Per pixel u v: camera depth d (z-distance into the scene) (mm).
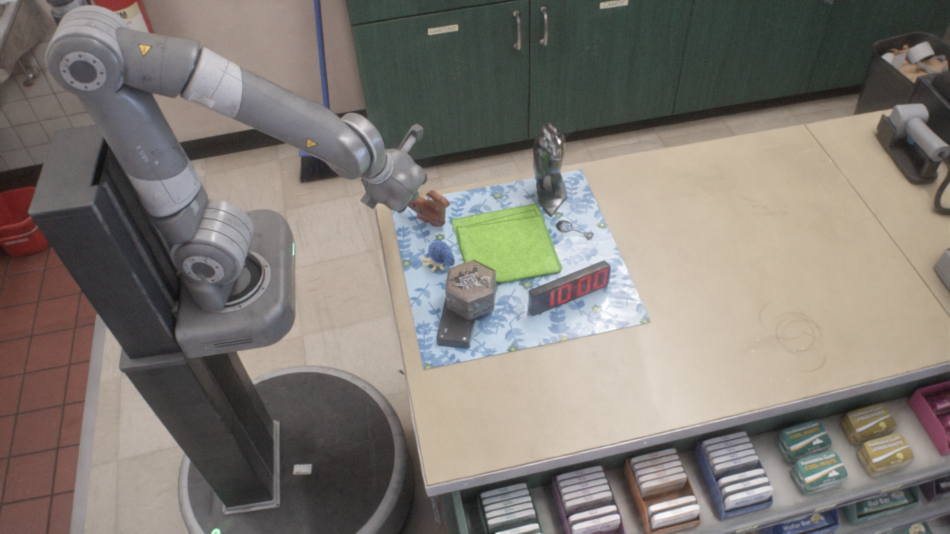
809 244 1457
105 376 2416
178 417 1482
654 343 1323
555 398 1261
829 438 1383
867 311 1347
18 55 2298
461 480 1176
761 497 1313
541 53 2652
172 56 1003
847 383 1253
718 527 1324
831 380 1258
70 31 942
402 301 1407
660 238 1482
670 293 1393
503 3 2469
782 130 1679
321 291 2613
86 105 1021
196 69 1018
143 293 1216
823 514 1463
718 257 1445
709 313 1360
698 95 2960
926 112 1562
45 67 2639
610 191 1572
